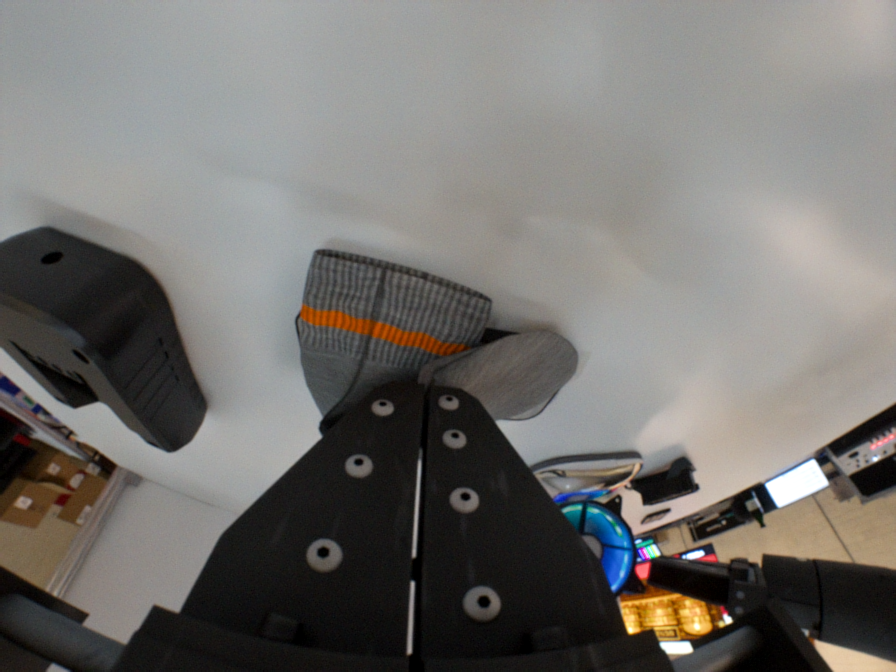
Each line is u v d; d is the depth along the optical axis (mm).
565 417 156
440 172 73
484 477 60
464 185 75
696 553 1555
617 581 225
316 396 123
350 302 90
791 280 90
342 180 73
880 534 1523
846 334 115
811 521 2306
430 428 72
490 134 66
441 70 55
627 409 154
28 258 54
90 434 269
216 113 56
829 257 80
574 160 69
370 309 92
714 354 123
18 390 1186
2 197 54
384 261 90
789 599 94
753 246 81
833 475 2027
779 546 2552
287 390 140
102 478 1223
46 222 65
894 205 58
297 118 60
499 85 57
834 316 104
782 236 77
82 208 65
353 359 104
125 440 250
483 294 98
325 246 87
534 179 73
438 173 73
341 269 84
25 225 64
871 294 91
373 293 89
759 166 62
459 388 91
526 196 77
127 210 70
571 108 60
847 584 76
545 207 79
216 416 168
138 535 347
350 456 59
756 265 87
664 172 69
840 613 70
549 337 98
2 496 738
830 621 72
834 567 88
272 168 69
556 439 175
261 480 264
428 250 89
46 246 60
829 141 50
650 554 1703
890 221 62
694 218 77
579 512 288
